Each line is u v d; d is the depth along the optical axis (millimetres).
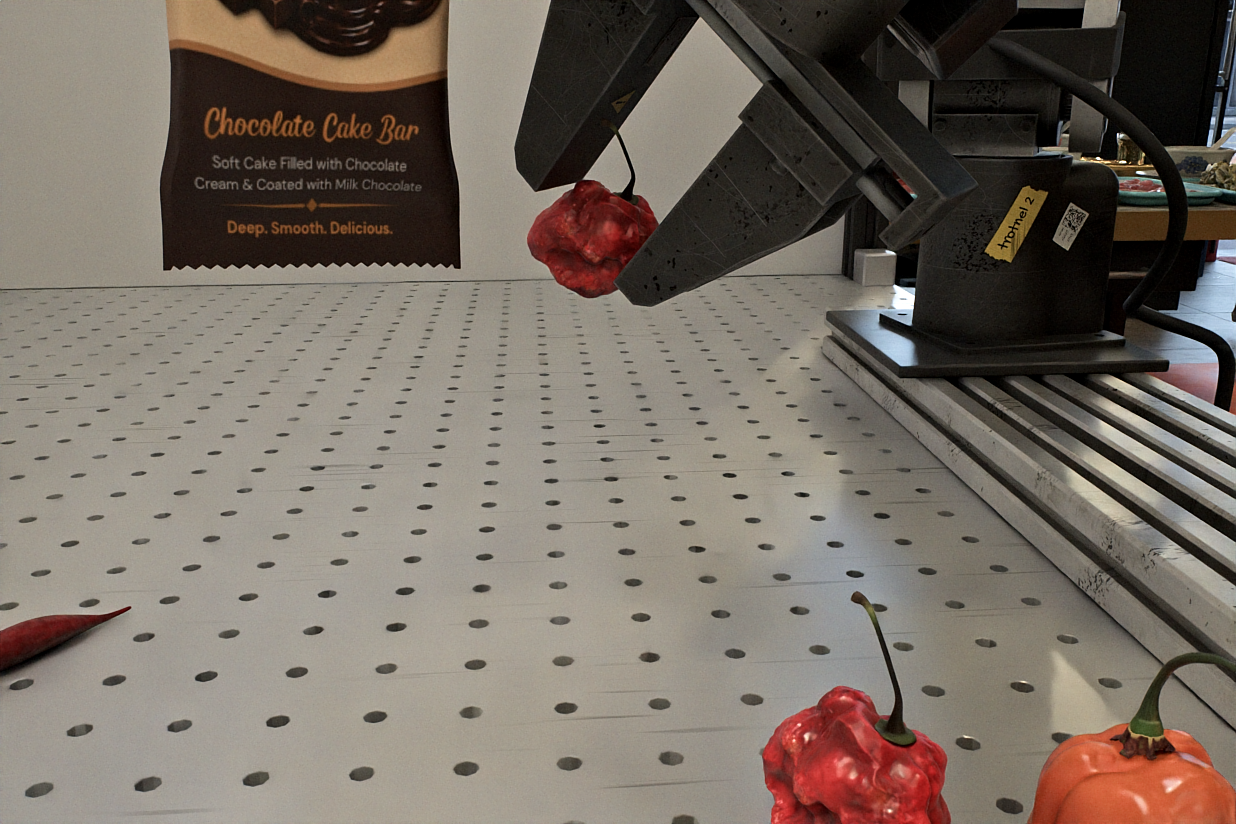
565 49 327
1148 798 183
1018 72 490
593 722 288
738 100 893
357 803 256
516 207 908
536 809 254
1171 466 385
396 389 601
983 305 526
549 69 333
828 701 234
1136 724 193
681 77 885
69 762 273
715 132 900
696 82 887
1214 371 1819
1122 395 476
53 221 884
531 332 735
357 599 357
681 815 252
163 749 278
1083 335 539
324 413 558
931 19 320
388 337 723
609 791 260
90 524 420
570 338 717
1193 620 296
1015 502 405
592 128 340
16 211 880
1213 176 1581
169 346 702
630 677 309
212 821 250
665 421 542
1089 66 479
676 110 892
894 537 403
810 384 606
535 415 553
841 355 628
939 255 535
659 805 255
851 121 283
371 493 449
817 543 398
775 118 289
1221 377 556
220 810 254
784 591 361
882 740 220
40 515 429
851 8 271
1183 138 4097
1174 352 3793
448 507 434
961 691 301
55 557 391
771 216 306
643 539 402
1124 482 371
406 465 482
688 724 287
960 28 320
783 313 790
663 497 443
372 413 558
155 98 861
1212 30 3989
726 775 266
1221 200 1520
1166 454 406
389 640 331
